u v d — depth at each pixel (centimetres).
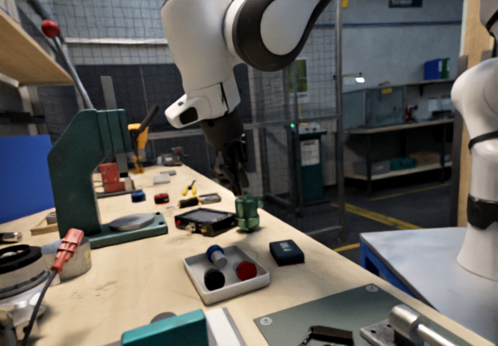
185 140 387.5
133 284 48.0
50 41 275.2
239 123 53.7
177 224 71.5
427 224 299.2
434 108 513.9
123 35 348.7
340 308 36.9
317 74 435.2
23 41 97.8
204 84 47.7
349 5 434.0
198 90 48.4
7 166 95.2
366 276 43.8
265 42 39.5
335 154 462.3
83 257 53.5
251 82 405.5
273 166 394.0
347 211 359.1
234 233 65.4
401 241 75.7
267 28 38.7
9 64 124.5
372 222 316.9
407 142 508.4
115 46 347.8
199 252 57.4
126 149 66.3
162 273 50.6
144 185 136.2
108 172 118.4
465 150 134.3
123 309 41.6
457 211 141.5
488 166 55.6
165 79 369.2
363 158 485.3
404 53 477.3
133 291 46.0
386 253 70.2
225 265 49.3
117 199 112.3
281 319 35.8
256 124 231.9
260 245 57.8
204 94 48.5
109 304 43.2
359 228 303.9
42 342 37.0
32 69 135.5
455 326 33.0
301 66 425.2
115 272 52.9
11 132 145.8
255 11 38.4
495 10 50.9
